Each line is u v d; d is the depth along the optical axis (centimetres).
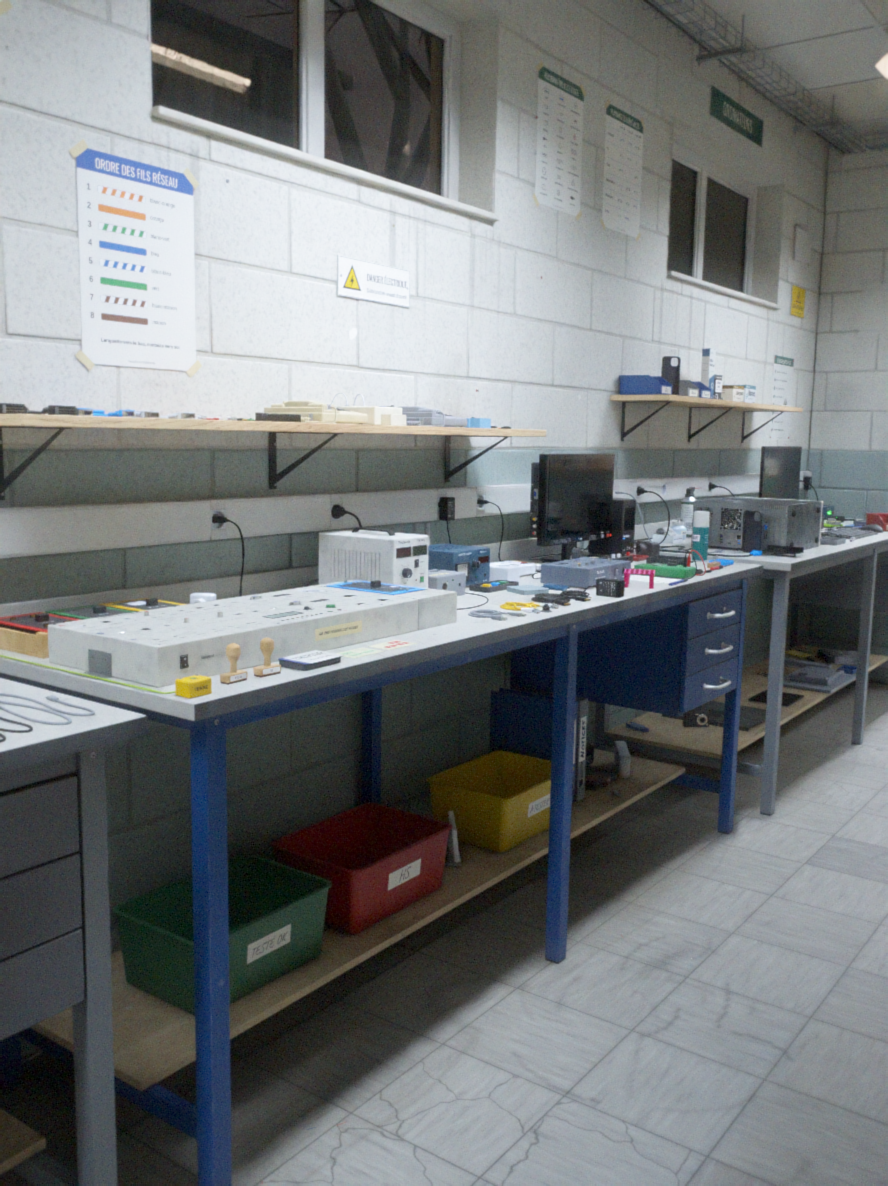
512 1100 211.7
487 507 331.3
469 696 343.8
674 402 408.5
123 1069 187.8
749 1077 220.8
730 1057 227.8
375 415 259.0
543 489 327.2
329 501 272.6
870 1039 235.6
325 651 197.3
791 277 545.1
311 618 193.8
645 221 409.7
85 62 210.7
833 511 567.8
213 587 248.3
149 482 233.4
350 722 297.0
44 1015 145.5
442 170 330.1
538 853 289.8
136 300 225.7
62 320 212.3
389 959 267.9
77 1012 153.1
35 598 213.7
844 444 583.6
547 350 361.3
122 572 230.4
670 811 378.5
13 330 204.0
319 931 228.2
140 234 224.9
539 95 341.7
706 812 378.1
